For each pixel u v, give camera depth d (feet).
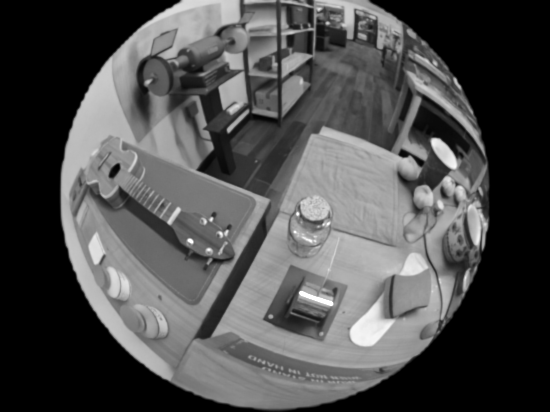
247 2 2.928
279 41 3.686
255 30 3.705
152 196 1.105
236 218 1.228
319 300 0.602
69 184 1.311
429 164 0.935
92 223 1.182
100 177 1.203
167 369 0.526
